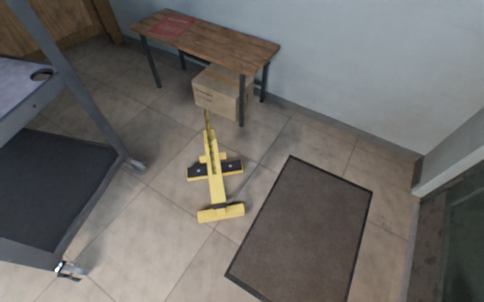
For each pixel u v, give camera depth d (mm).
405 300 944
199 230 1101
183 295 941
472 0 802
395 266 1024
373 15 984
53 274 976
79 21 1779
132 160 1191
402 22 948
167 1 1535
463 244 818
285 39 1275
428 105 1118
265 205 1178
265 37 1333
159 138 1434
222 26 1403
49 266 827
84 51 2000
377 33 1022
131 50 2026
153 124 1504
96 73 1817
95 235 1076
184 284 965
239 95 1295
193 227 1108
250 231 1099
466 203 902
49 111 1554
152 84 1750
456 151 1030
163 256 1028
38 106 682
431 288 838
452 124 1120
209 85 1432
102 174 1051
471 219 839
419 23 921
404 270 1014
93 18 1849
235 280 975
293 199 1201
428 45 955
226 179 1270
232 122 1530
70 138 1165
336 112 1432
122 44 2078
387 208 1188
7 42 1483
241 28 1376
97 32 1922
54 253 843
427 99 1101
